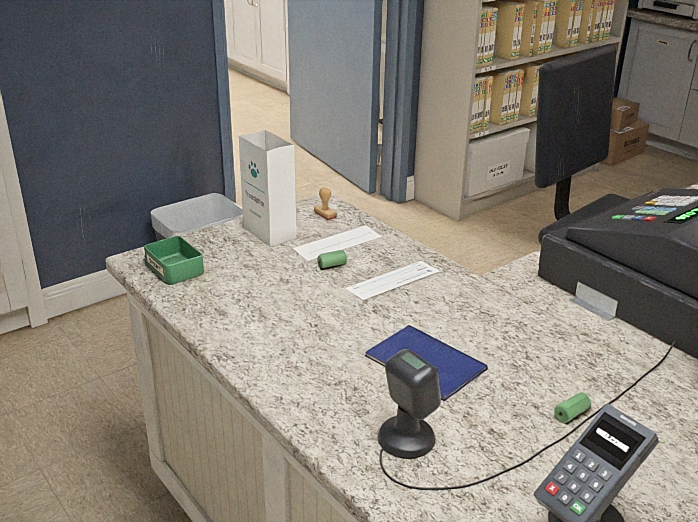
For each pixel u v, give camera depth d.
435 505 1.159
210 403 1.652
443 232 3.623
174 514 2.117
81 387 2.586
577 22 3.709
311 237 1.907
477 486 1.194
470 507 1.156
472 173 3.655
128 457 2.304
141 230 3.052
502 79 3.559
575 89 2.579
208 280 1.719
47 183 2.744
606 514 1.140
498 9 3.491
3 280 2.707
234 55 5.750
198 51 2.904
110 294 3.062
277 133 4.750
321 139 4.286
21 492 2.177
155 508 2.135
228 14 5.649
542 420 1.330
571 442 1.283
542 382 1.421
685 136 4.390
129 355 2.746
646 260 1.543
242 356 1.475
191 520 2.100
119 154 2.870
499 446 1.272
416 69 3.624
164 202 3.067
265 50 5.409
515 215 3.796
